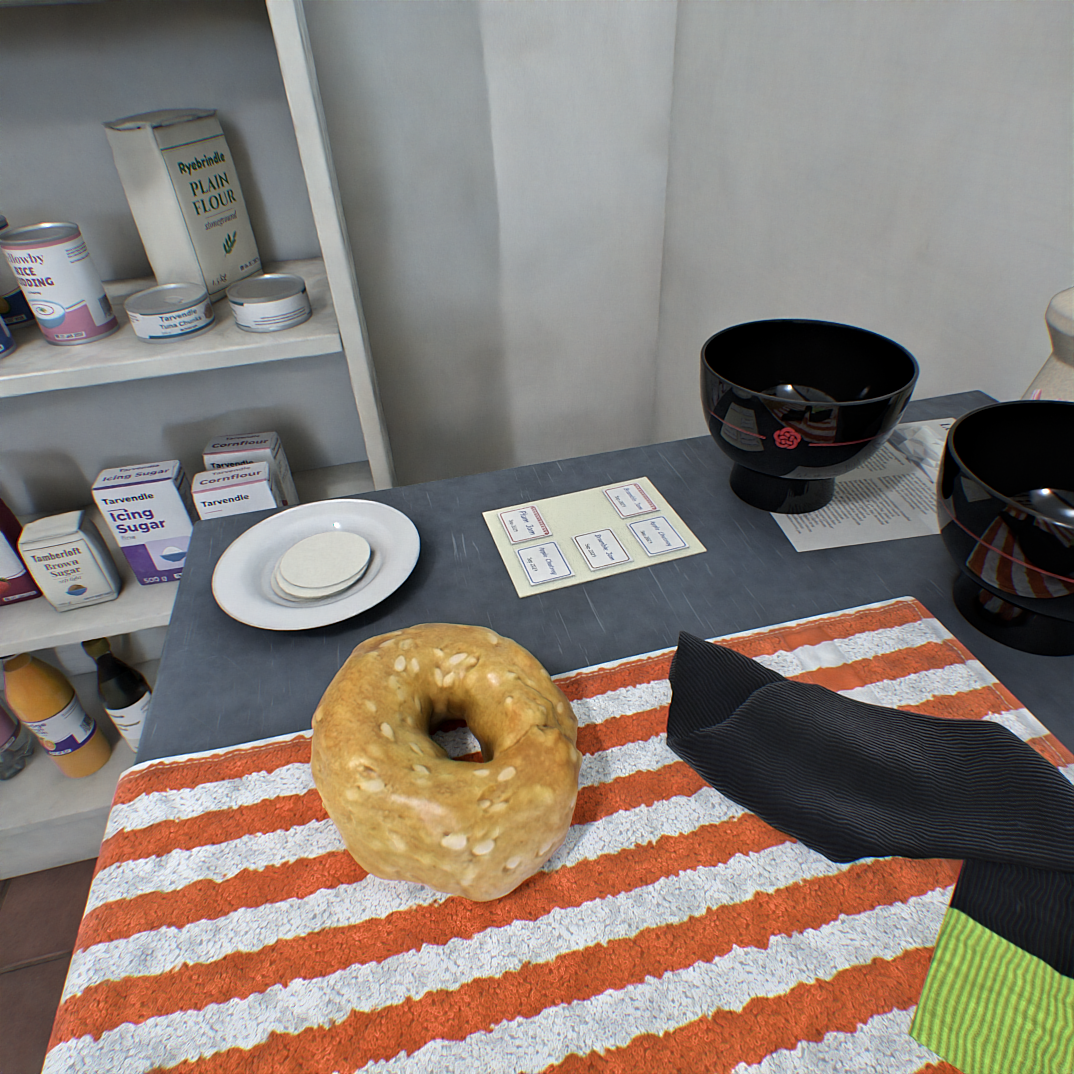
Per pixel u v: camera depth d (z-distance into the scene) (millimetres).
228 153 842
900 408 380
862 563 400
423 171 976
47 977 1041
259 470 912
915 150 585
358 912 254
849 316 705
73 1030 227
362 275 1037
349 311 750
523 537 428
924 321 609
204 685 348
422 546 429
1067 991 222
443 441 1231
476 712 286
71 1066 219
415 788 248
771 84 762
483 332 1133
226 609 371
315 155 660
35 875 1166
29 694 1032
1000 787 272
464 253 1054
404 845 243
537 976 235
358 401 812
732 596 383
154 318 747
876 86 614
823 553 408
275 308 766
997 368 544
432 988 233
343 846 274
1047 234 485
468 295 1092
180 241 809
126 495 883
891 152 611
